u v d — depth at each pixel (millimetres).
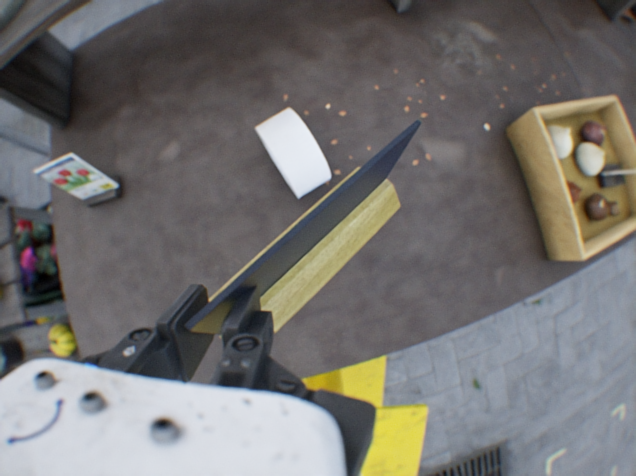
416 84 447
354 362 416
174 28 469
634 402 1069
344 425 70
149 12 476
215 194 439
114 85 462
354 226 195
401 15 461
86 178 377
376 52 454
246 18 466
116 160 448
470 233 427
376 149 440
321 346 419
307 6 465
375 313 421
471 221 429
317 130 444
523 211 428
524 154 413
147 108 455
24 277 1036
